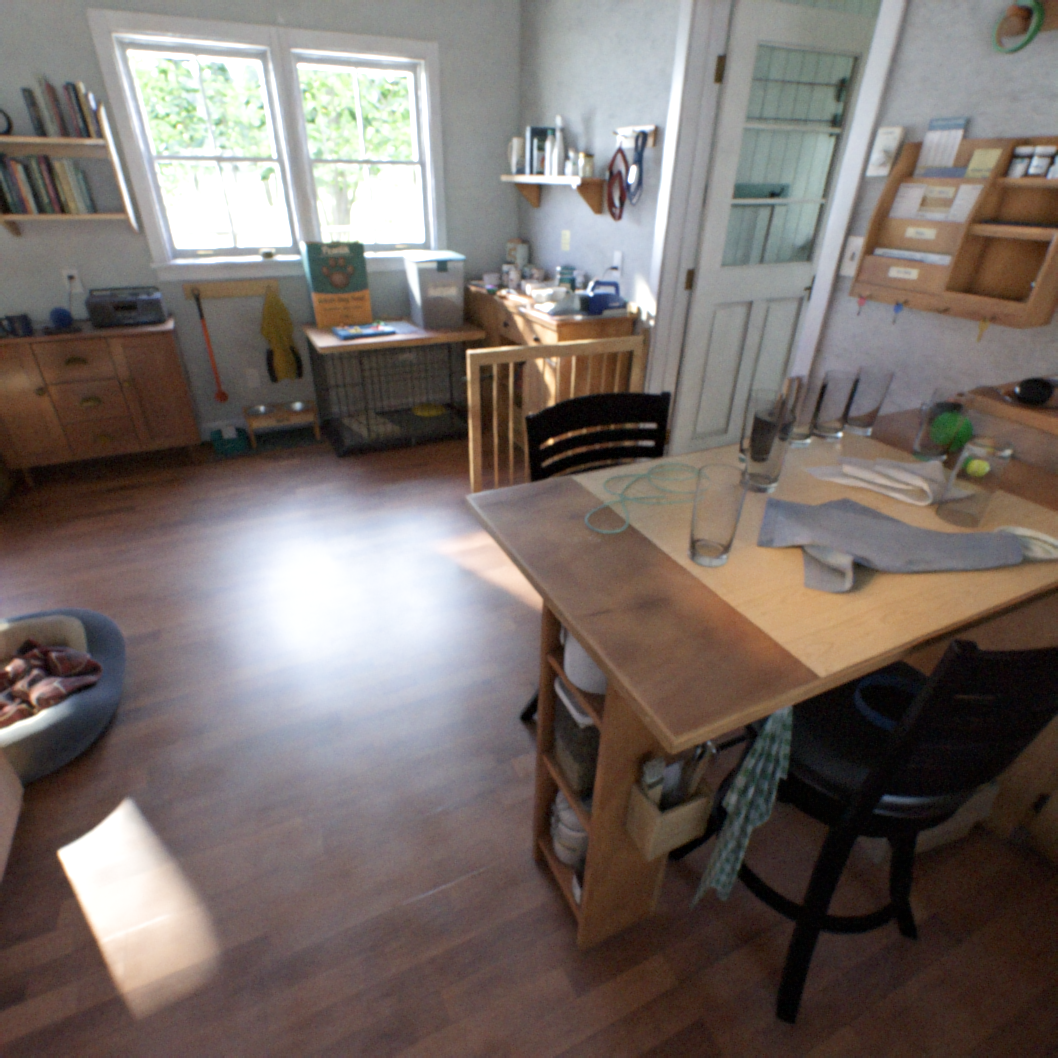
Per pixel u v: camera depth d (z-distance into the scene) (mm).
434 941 1307
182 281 3294
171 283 3277
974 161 1564
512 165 3502
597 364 3027
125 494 3088
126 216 2902
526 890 1403
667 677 732
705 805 1048
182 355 3396
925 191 1657
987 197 1502
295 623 2225
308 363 3763
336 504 3025
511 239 3849
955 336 1702
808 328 2108
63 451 3075
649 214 2756
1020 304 1450
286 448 3619
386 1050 1143
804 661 756
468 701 1906
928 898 1397
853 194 1867
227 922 1336
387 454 3570
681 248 2721
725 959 1283
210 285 3340
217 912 1353
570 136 3189
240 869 1438
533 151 3287
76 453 3103
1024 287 1529
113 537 2727
